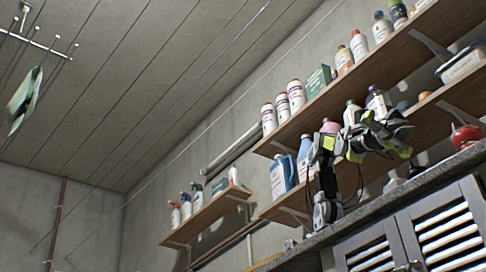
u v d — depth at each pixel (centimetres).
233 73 305.4
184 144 348.0
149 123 336.7
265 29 280.6
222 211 266.5
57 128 334.9
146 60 292.9
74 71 296.4
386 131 138.0
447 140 179.6
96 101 317.1
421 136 173.4
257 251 243.8
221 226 276.4
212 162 293.2
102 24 271.4
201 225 276.7
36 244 341.9
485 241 102.8
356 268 126.1
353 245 128.7
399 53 188.2
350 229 132.0
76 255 353.8
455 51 190.2
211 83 310.8
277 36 285.1
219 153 304.9
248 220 256.8
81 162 365.6
